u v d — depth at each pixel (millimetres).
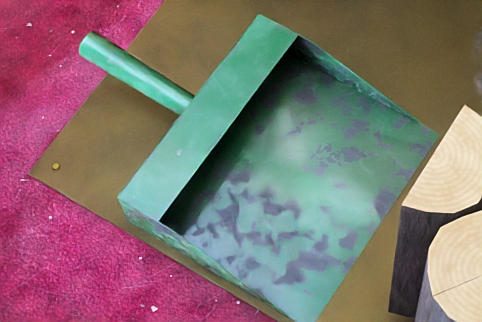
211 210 1037
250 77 1046
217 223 1031
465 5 1124
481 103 1072
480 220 770
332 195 1035
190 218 1035
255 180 1048
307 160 1053
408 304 952
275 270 1005
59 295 1016
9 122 1103
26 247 1040
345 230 1018
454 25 1114
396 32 1116
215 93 1041
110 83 1113
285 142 1064
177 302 1005
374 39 1114
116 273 1022
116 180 1063
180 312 1000
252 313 995
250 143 1066
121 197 999
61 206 1057
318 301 992
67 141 1086
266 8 1140
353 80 1072
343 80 1084
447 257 760
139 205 994
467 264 757
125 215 1033
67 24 1152
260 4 1143
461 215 785
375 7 1131
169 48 1127
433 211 776
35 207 1059
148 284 1015
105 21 1150
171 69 1115
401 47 1107
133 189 1002
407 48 1106
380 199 1031
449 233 768
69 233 1044
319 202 1033
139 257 1027
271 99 1086
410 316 979
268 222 1027
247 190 1044
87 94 1111
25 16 1160
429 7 1126
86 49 1058
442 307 744
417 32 1114
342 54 1109
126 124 1090
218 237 1024
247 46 1062
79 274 1024
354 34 1118
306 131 1067
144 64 1055
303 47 1078
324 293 995
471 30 1110
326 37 1119
